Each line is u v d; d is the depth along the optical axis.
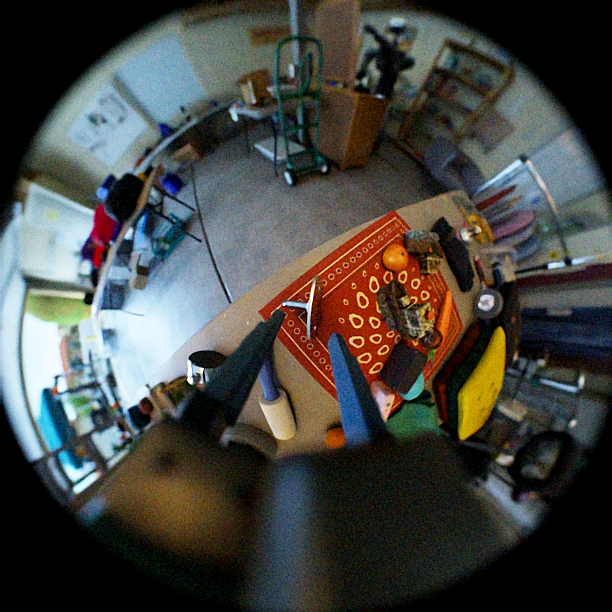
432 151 0.543
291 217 0.989
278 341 0.215
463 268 0.183
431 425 0.148
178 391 0.188
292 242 0.979
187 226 1.013
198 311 0.966
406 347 0.179
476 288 0.213
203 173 1.063
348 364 0.078
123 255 0.855
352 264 0.219
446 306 0.187
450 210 0.224
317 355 0.213
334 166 1.019
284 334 0.215
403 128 0.655
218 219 1.004
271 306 0.217
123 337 0.974
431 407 0.153
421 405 0.172
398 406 0.205
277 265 0.972
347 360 0.083
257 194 1.009
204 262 0.985
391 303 0.177
